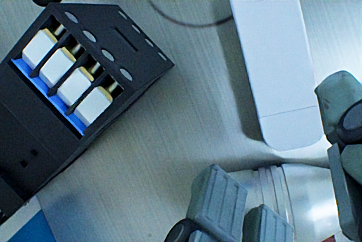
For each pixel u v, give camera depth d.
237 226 0.141
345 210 0.080
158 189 0.236
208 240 0.128
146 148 0.231
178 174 0.231
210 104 0.216
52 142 0.154
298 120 0.198
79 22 0.148
